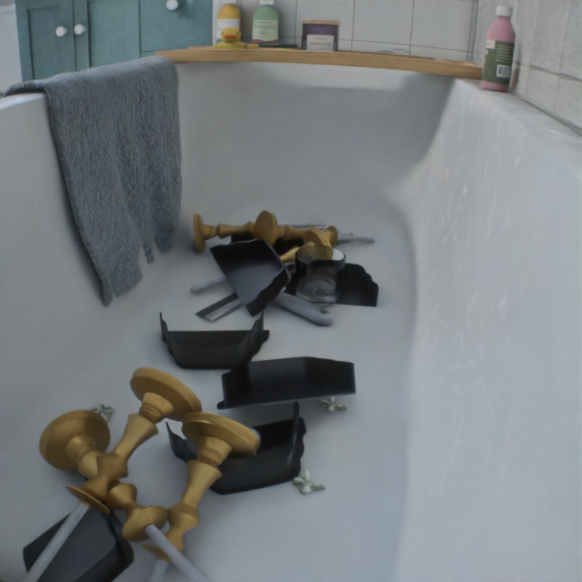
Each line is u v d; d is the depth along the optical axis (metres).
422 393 0.629
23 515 0.467
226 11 1.172
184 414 0.533
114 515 0.485
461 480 0.395
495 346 0.415
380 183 1.268
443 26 1.140
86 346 0.722
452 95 0.940
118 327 0.787
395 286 0.945
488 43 0.676
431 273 0.838
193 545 0.463
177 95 0.930
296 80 1.232
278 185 1.312
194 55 0.968
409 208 1.173
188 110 1.039
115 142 0.776
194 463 0.488
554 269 0.308
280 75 1.228
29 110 0.564
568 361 0.256
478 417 0.408
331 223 1.209
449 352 0.580
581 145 0.371
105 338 0.757
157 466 0.556
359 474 0.556
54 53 1.386
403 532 0.464
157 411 0.513
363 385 0.699
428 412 0.577
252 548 0.465
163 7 1.255
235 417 0.638
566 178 0.312
